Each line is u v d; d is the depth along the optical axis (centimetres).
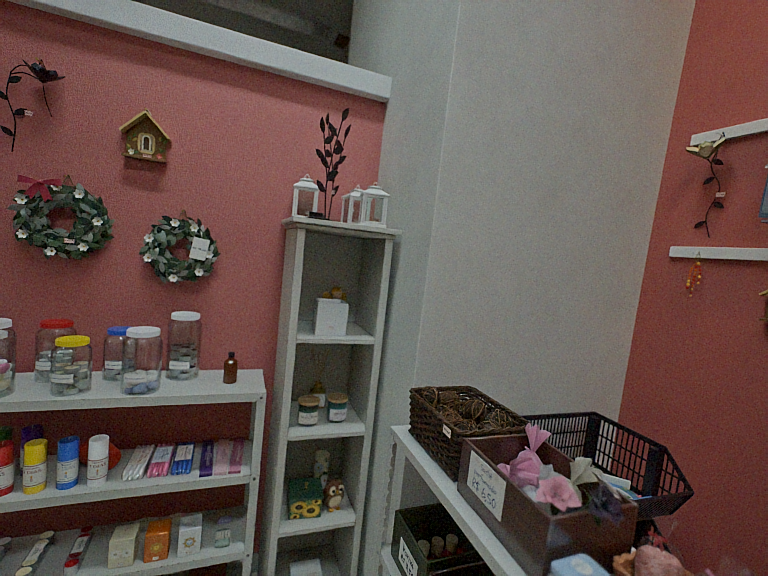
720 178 128.3
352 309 166.9
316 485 151.7
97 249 134.0
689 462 131.3
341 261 162.3
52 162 126.7
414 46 137.6
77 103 127.0
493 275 125.5
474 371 127.9
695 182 135.1
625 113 135.7
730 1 129.8
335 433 138.6
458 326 123.4
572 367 143.2
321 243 158.4
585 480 74.9
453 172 115.6
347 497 159.6
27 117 123.2
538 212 128.4
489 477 76.2
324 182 157.7
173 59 134.4
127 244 136.8
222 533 142.3
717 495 123.6
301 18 361.9
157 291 141.9
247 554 138.4
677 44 139.7
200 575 141.7
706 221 130.6
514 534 68.9
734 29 128.0
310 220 122.4
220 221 146.1
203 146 140.9
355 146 160.2
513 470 77.5
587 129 130.9
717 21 132.8
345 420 149.7
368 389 145.9
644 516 112.0
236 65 141.3
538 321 134.6
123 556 126.9
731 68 127.9
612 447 156.5
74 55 125.2
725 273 125.1
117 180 133.3
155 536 129.5
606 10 127.0
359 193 151.9
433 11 124.9
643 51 134.7
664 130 143.2
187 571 158.4
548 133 125.6
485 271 124.2
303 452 167.7
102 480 122.5
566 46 123.5
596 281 141.6
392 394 135.4
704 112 134.1
